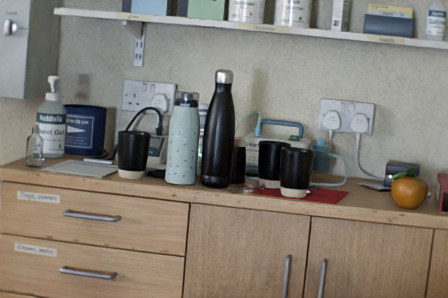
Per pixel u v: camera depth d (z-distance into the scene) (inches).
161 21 93.71
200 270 85.41
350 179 99.34
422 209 84.02
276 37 101.50
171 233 85.44
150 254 85.89
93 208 86.19
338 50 100.76
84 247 86.66
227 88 84.28
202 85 103.05
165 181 87.23
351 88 100.97
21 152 106.52
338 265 83.71
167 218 85.35
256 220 84.30
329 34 91.66
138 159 86.21
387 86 100.44
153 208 85.44
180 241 85.40
